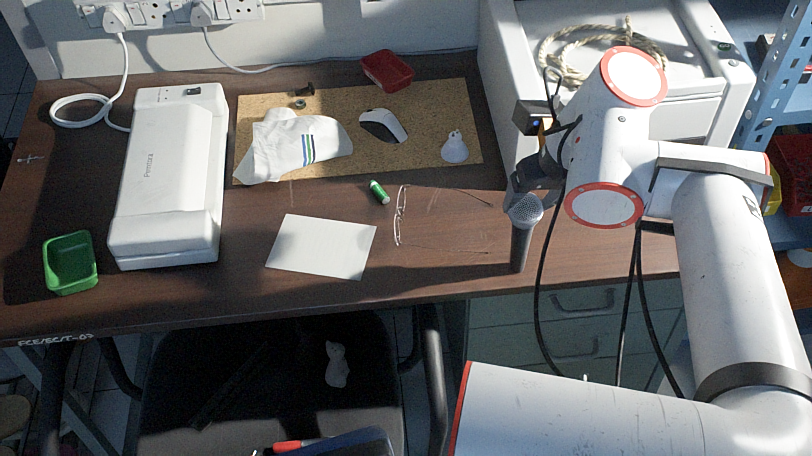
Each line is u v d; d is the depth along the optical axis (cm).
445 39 150.4
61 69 146.8
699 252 63.5
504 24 122.8
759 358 51.3
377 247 118.6
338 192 126.4
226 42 145.6
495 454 42.7
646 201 75.4
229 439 131.5
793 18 109.3
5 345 110.5
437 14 145.8
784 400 48.0
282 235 120.5
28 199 126.9
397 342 194.3
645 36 121.5
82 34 141.4
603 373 146.6
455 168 129.4
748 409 47.4
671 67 117.7
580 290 123.2
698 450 42.2
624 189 73.3
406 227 121.1
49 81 146.6
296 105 139.1
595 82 80.2
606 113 78.2
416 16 145.6
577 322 130.9
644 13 126.9
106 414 183.6
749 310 55.4
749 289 57.3
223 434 132.2
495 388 45.2
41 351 150.1
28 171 131.1
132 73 149.0
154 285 114.9
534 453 42.5
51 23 139.1
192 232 111.7
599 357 141.9
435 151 131.8
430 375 116.9
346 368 137.3
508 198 100.8
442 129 135.4
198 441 131.6
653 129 117.9
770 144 158.3
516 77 114.1
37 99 143.3
